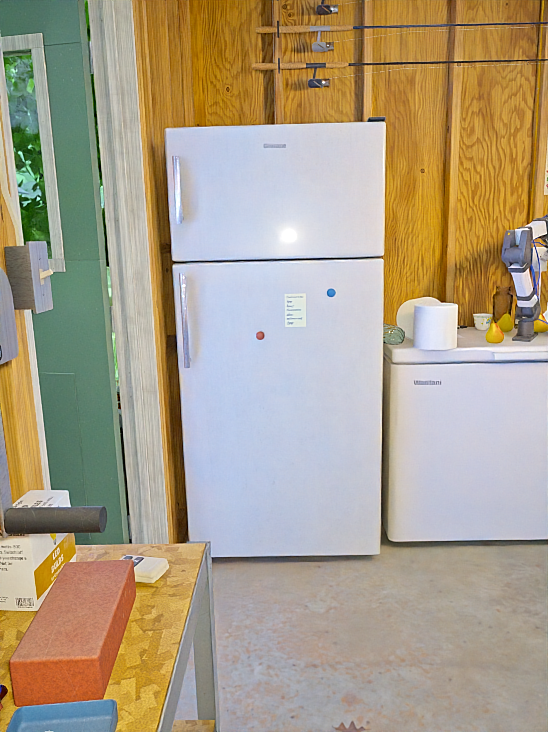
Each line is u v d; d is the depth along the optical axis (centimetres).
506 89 279.6
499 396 231.9
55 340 203.2
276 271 212.7
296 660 183.7
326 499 230.7
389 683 173.3
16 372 100.9
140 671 66.9
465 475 238.9
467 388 231.4
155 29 238.6
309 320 216.2
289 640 192.9
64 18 179.9
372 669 179.1
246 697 169.4
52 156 189.0
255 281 213.6
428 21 274.1
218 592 220.3
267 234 210.0
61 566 84.8
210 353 219.4
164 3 236.7
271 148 204.0
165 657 69.1
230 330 217.4
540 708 162.8
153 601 80.0
